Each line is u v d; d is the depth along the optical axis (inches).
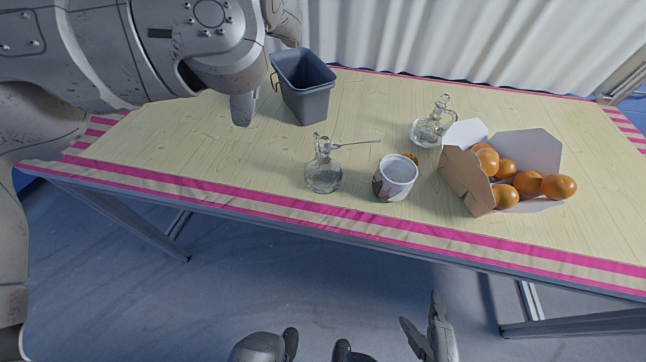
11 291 4.42
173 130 25.60
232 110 9.11
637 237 19.59
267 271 46.51
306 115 25.16
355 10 29.96
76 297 42.71
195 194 20.78
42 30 4.34
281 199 20.77
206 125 26.30
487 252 18.43
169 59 5.08
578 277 17.51
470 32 29.53
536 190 18.29
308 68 27.40
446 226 19.56
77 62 4.60
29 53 4.35
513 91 33.12
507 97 31.91
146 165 22.46
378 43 32.48
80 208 53.66
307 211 20.11
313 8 31.36
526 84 33.00
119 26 4.70
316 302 43.43
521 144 20.23
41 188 56.58
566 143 26.51
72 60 4.55
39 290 43.24
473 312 43.37
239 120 9.31
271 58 25.50
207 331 40.16
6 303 4.30
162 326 40.40
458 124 21.41
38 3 4.40
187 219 44.61
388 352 39.23
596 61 29.43
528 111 30.07
